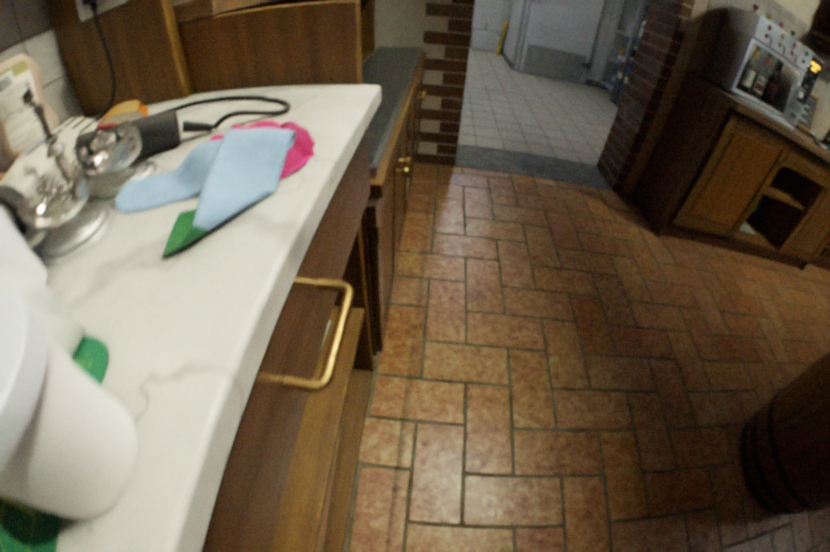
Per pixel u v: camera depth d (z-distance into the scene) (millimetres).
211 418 142
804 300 1484
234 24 390
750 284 1538
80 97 431
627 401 1087
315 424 604
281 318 251
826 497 500
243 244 218
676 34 1216
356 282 722
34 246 217
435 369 1163
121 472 110
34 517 89
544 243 1627
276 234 226
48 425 73
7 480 57
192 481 123
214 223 219
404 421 1040
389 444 988
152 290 189
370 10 1365
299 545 463
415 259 1509
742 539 706
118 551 94
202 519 125
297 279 278
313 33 406
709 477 876
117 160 236
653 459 940
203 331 172
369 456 961
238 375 164
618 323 1317
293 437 292
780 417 748
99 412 104
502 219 1735
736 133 1159
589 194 1980
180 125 373
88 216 225
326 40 414
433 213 1740
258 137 251
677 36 1223
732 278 1559
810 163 1109
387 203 864
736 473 869
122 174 262
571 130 2709
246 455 200
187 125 322
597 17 3300
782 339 1274
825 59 892
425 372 1154
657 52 1393
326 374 269
